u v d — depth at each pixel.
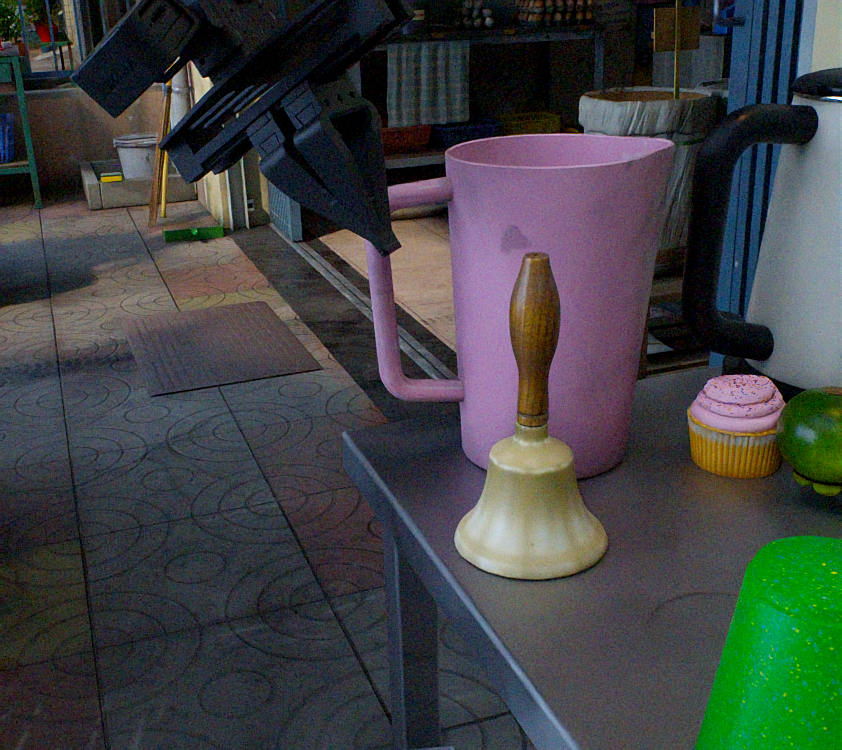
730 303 1.553
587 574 0.540
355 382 2.846
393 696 0.775
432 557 0.565
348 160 0.517
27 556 2.043
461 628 0.535
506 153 0.671
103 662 1.717
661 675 0.462
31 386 2.903
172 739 1.538
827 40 0.994
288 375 2.913
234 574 1.955
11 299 3.710
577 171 0.563
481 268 0.602
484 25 4.525
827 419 0.575
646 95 2.690
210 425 2.608
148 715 1.590
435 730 0.773
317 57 0.504
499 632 0.496
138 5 0.439
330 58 0.504
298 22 0.488
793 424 0.587
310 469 2.358
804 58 1.070
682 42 2.433
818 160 0.645
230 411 2.687
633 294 0.615
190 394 2.806
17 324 3.435
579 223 0.574
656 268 2.593
